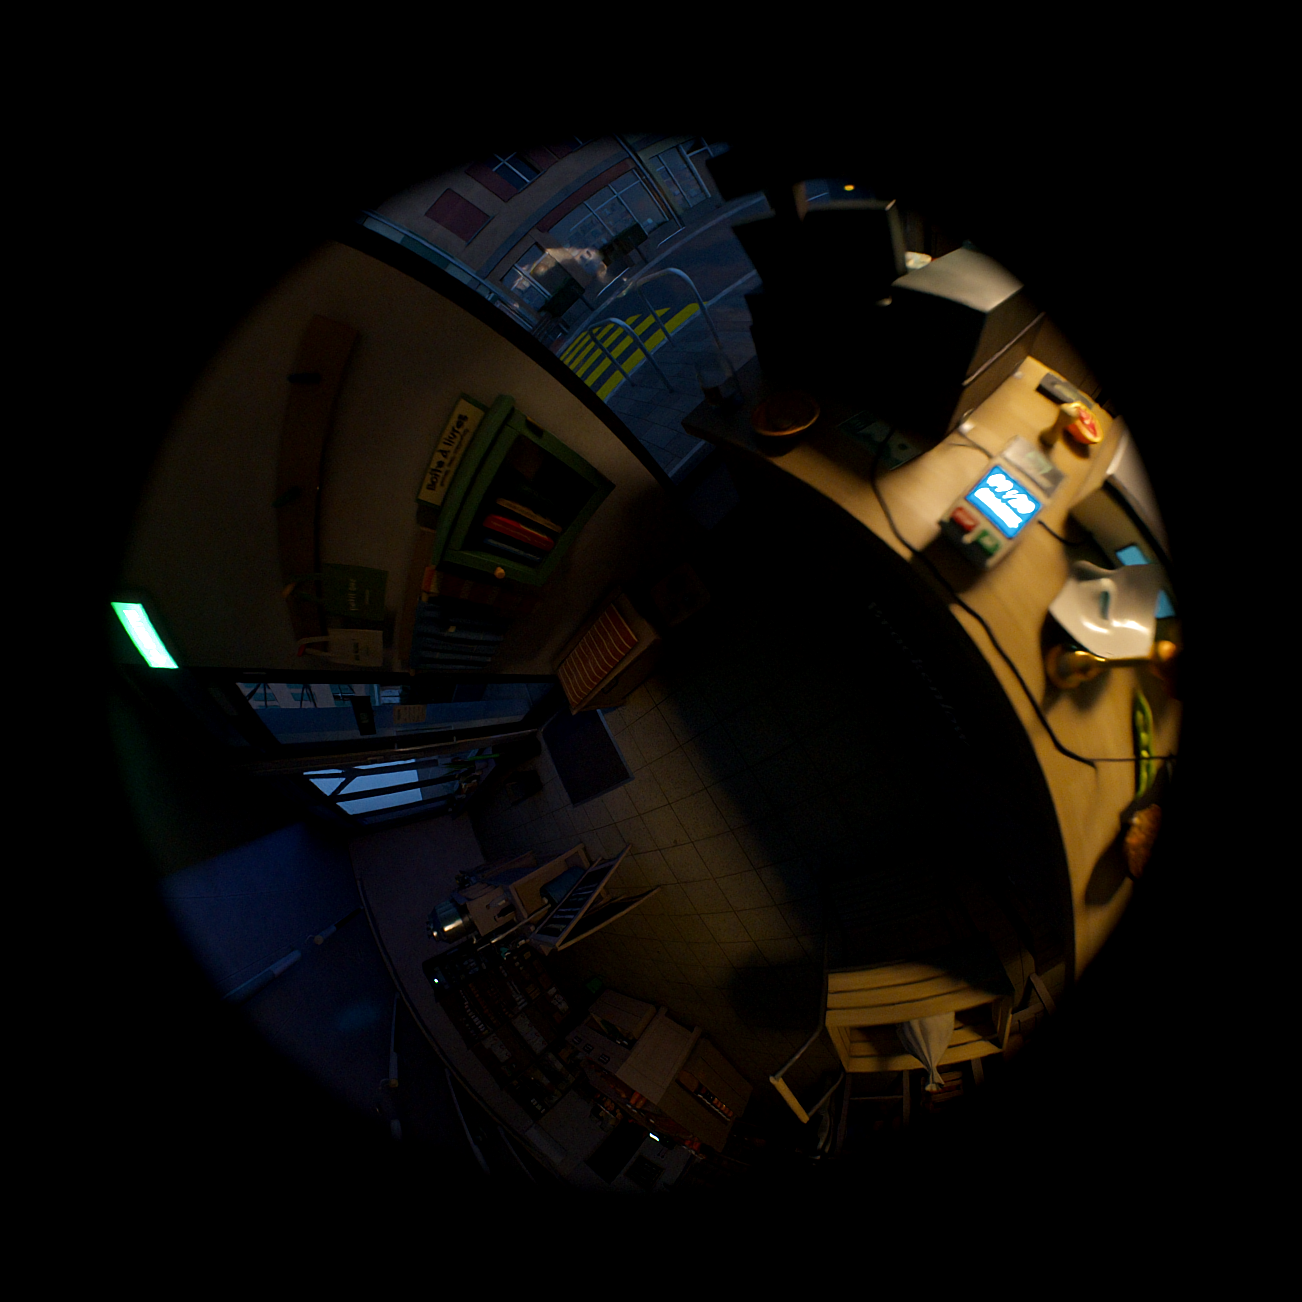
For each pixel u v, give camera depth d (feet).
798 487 1.004
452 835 11.801
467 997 5.038
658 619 4.186
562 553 1.953
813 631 3.257
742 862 3.627
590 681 3.728
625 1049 2.645
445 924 3.028
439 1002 4.324
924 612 0.937
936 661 1.033
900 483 0.641
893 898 1.812
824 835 2.894
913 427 0.529
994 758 0.703
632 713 5.262
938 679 1.070
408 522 1.490
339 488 0.892
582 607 3.864
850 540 1.205
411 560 1.771
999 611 0.431
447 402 0.950
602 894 5.401
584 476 1.453
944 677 0.995
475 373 0.881
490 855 11.743
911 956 0.759
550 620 3.722
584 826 6.170
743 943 3.299
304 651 1.280
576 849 5.947
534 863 7.787
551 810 7.157
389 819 8.745
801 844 3.084
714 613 4.243
